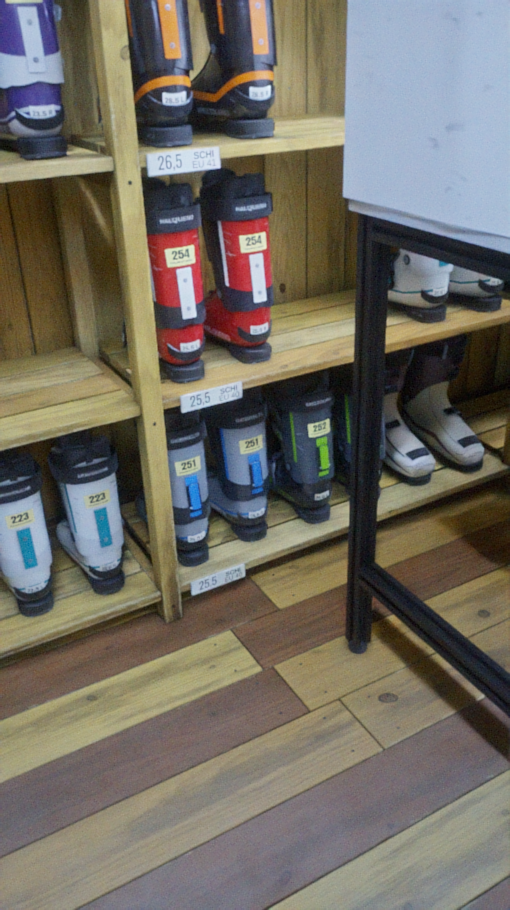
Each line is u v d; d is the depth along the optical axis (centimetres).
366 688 150.4
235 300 154.7
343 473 194.6
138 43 125.7
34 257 165.0
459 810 126.5
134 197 128.0
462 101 93.8
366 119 110.1
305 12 173.1
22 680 155.2
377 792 129.9
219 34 132.9
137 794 131.0
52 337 173.9
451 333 177.1
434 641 132.8
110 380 155.9
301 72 178.0
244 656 159.2
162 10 123.6
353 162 114.9
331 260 202.6
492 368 249.6
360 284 124.4
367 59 106.7
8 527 149.9
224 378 155.0
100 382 155.1
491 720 142.6
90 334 170.5
